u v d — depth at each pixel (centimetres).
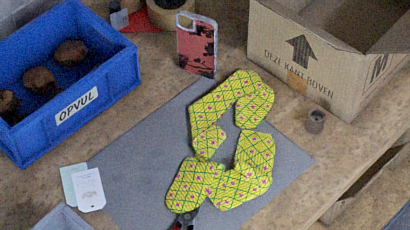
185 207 135.2
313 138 146.4
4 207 137.7
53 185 140.5
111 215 136.6
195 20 143.4
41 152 142.8
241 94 151.0
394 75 155.0
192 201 135.9
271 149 144.3
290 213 136.6
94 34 154.6
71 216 122.8
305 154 144.2
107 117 149.9
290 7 161.1
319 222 216.5
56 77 155.5
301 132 147.3
